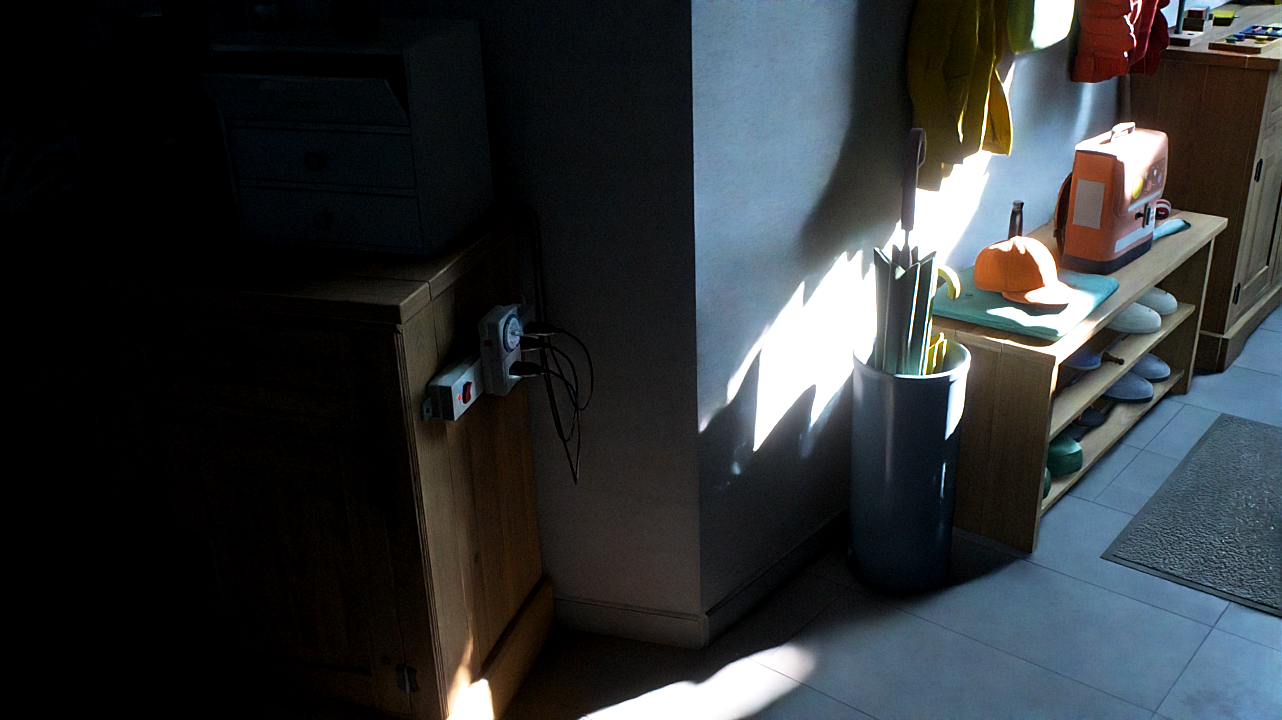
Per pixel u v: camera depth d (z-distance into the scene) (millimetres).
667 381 2110
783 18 2025
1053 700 2156
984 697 2169
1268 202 3306
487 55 1966
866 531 2435
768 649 2311
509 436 2125
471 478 1988
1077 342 2413
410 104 1726
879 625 2365
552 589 2349
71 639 2159
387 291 1700
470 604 2032
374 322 1680
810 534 2534
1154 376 3089
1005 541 2596
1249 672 2205
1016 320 2428
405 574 1865
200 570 1993
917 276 2192
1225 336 3271
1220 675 2200
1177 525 2628
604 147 1971
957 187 2670
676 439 2152
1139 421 3073
